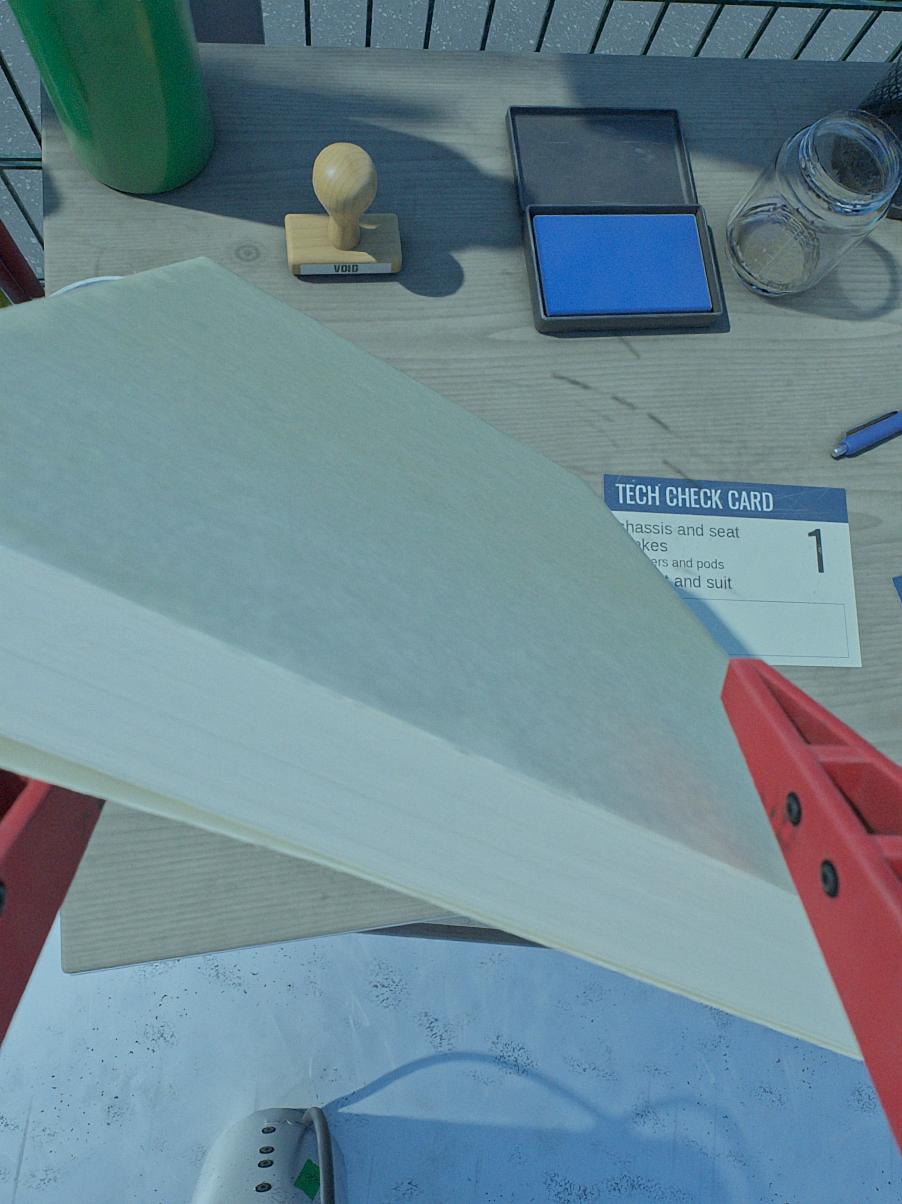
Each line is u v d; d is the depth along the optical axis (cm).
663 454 45.1
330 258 42.5
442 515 14.3
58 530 7.0
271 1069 50.1
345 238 41.8
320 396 16.9
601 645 12.9
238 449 11.3
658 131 48.9
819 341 48.0
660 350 46.3
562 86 48.9
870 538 46.0
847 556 45.4
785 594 44.4
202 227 43.6
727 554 44.4
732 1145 53.2
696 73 50.6
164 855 37.2
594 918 8.9
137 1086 48.8
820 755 8.5
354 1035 51.2
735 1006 9.8
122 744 7.3
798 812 8.3
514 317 45.3
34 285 79.0
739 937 9.2
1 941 7.0
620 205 45.9
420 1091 51.1
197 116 40.8
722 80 50.8
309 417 14.9
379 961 52.2
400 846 8.2
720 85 50.7
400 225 45.4
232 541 8.7
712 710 13.2
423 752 7.7
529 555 15.3
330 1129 49.9
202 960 50.7
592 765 8.9
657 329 46.6
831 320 48.5
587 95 49.0
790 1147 53.8
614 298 44.9
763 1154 53.4
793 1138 53.9
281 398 15.0
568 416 44.6
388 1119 50.5
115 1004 49.5
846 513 46.0
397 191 45.8
